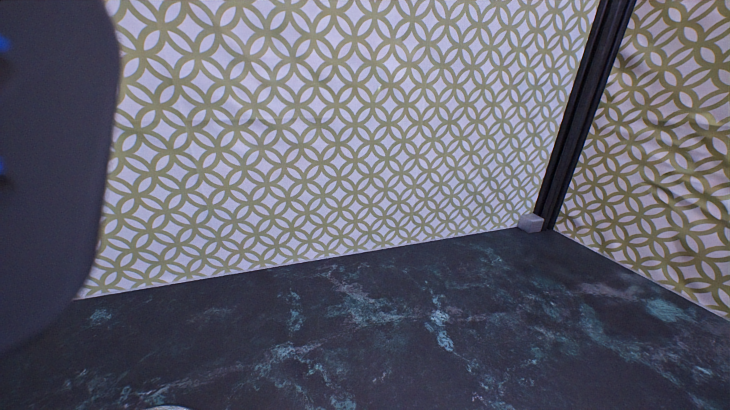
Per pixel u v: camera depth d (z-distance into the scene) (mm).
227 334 280
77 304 315
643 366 253
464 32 327
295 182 342
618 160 387
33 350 260
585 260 409
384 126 347
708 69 297
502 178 445
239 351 262
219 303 319
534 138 430
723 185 296
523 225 491
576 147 431
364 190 377
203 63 264
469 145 398
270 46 275
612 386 235
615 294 341
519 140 423
